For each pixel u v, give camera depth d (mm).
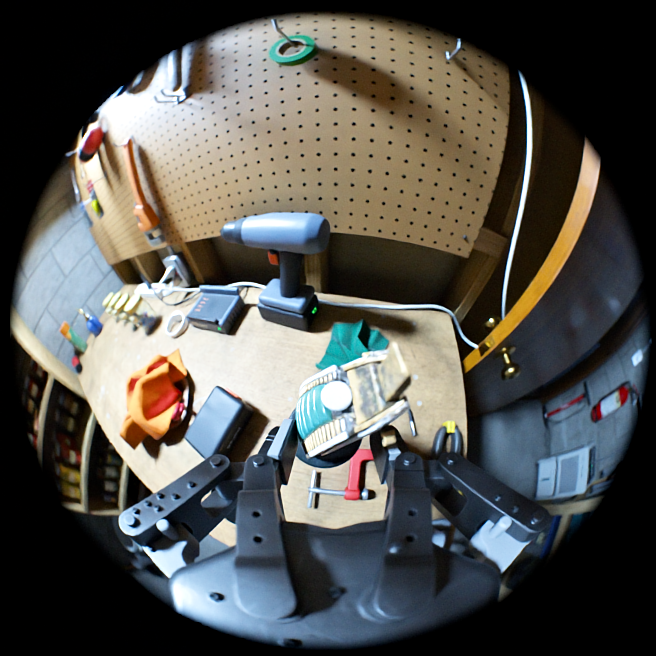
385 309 429
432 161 160
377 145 163
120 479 302
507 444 801
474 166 138
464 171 152
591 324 146
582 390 443
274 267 561
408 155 164
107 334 394
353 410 63
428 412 283
